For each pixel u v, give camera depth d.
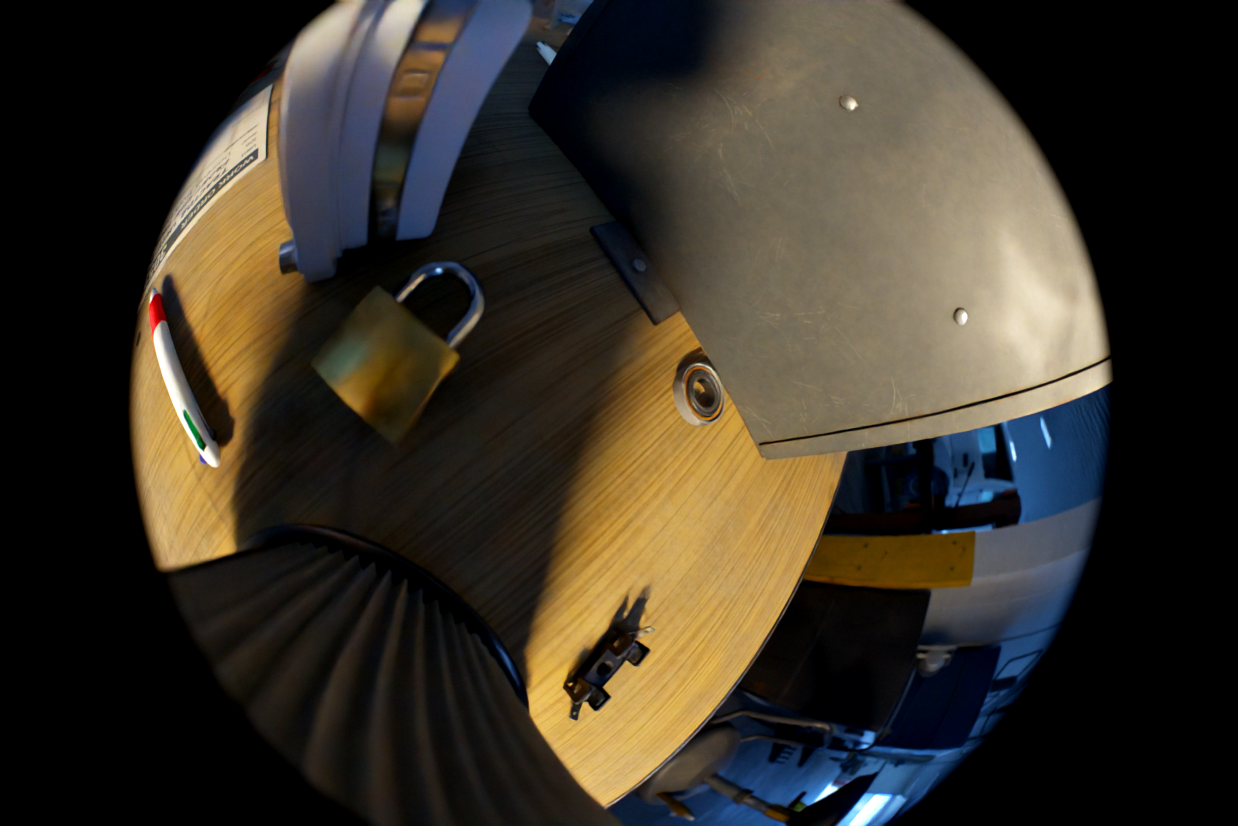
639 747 0.097
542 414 0.113
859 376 0.107
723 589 0.143
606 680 0.096
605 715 0.095
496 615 0.088
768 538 0.170
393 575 0.068
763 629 0.157
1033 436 3.271
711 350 0.159
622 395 0.132
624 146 0.118
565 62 0.094
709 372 0.155
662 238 0.139
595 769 0.081
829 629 0.942
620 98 0.099
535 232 0.124
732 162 0.094
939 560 0.715
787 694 0.777
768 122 0.073
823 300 0.103
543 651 0.092
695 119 0.089
